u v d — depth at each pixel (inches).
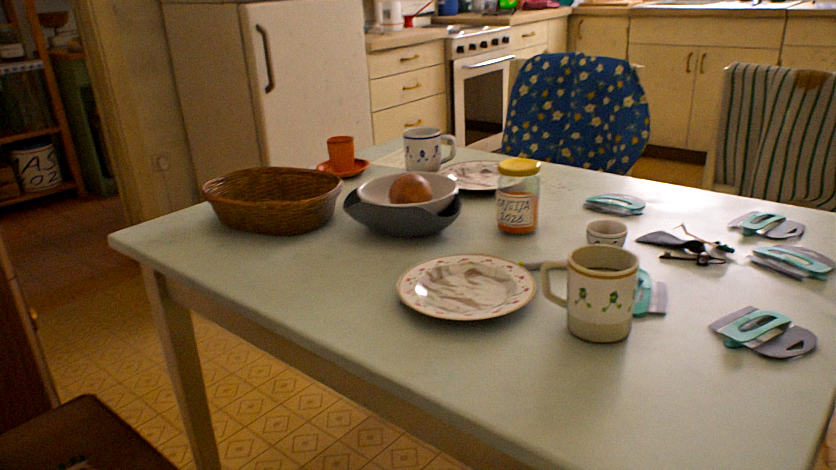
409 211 39.40
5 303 44.58
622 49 145.74
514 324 31.08
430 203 39.55
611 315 28.38
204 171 105.15
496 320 31.50
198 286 37.42
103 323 92.07
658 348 28.59
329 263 38.55
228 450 66.24
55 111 137.28
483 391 26.38
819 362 27.05
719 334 29.38
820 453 61.68
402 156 59.08
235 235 43.42
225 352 83.41
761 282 33.70
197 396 50.19
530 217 40.38
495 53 128.67
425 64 115.78
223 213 43.64
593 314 28.53
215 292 36.24
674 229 40.64
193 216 47.25
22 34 141.60
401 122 114.45
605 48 148.31
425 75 116.48
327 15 93.55
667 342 28.99
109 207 138.88
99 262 112.06
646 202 45.24
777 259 35.58
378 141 111.03
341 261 38.73
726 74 61.62
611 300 28.05
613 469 22.04
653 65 142.32
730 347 28.30
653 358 27.91
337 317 32.56
